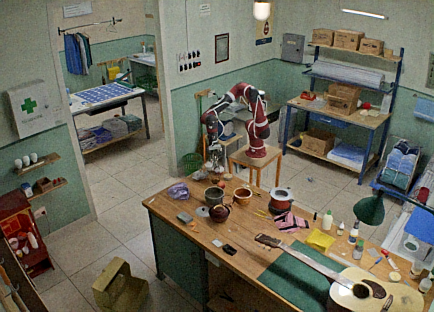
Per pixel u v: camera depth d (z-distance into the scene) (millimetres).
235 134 4084
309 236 2109
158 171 4439
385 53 3609
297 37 4487
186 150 4275
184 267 2469
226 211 2230
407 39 3578
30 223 2846
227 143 3927
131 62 6927
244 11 4148
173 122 3928
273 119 4465
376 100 4180
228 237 2135
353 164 4133
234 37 4186
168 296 2748
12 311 739
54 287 2795
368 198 1627
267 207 2399
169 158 4181
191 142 4292
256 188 2605
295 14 4483
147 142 5181
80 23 5812
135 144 5125
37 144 2817
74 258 3106
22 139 2696
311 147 4482
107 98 4599
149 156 4795
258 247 2058
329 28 4232
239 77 4547
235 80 4506
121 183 4198
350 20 3992
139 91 4860
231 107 4272
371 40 3708
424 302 1628
